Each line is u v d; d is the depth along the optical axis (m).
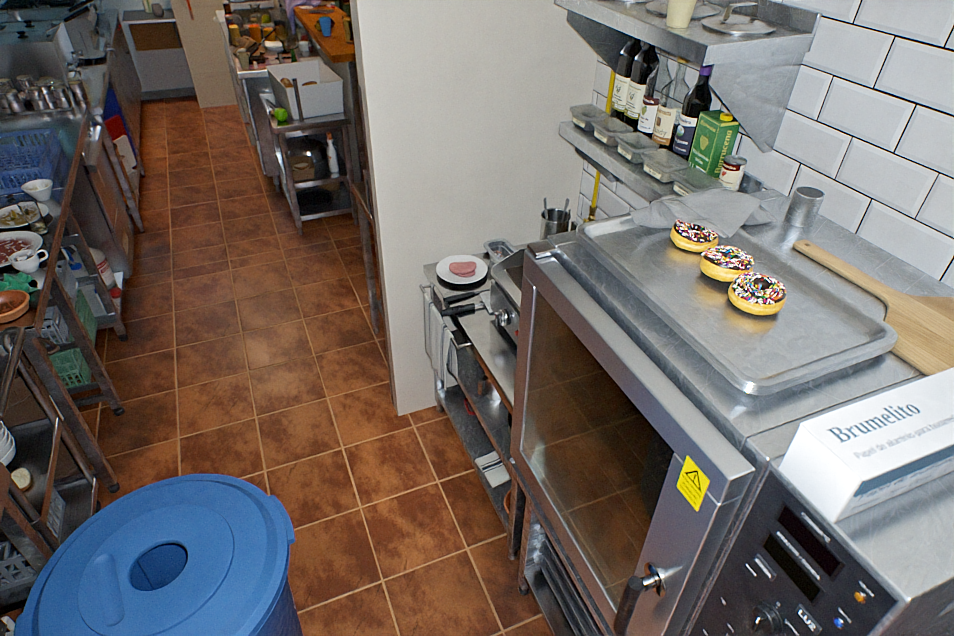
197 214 4.343
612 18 1.549
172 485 1.652
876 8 1.240
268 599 1.435
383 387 2.998
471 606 2.147
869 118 1.303
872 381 0.958
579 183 2.462
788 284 1.139
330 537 2.350
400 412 2.837
